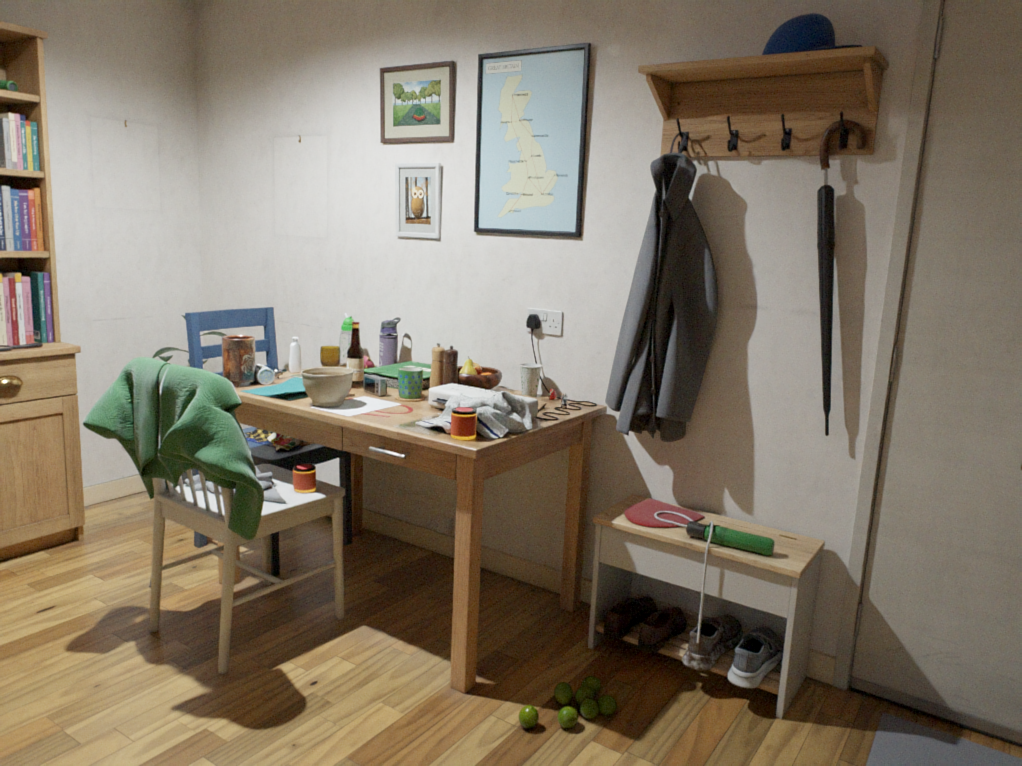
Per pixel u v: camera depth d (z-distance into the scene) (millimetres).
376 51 3071
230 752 1952
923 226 2097
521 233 2788
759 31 2267
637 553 2387
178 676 2265
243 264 3684
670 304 2424
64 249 3316
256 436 3112
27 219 2953
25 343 2982
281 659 2378
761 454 2421
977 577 2132
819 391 2301
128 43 3417
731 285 2406
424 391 2770
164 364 2231
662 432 2497
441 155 2959
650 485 2647
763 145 2282
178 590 2787
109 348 3539
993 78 1969
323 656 2406
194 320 3000
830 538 2337
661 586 2673
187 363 3878
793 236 2286
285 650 2429
